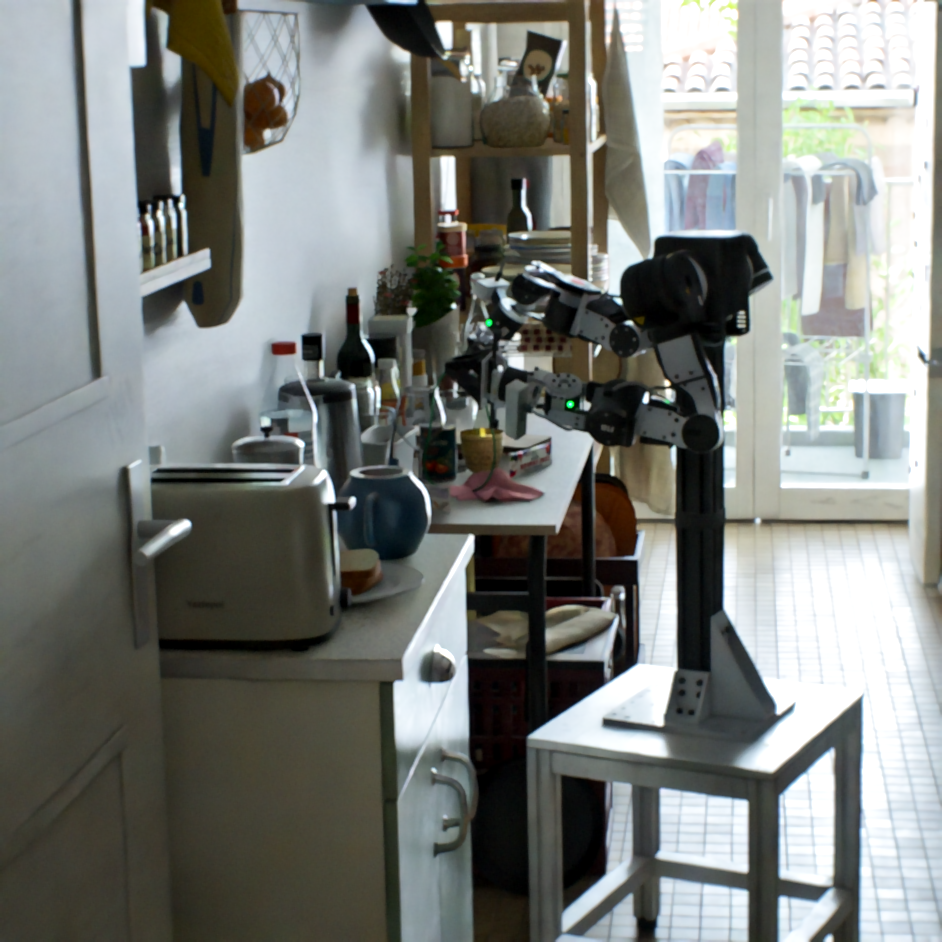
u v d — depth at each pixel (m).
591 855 4.031
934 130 5.774
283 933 2.564
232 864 2.555
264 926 2.565
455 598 3.009
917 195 6.133
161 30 3.083
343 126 4.474
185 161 3.113
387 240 5.025
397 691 2.510
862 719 3.643
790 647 5.637
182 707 2.525
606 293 3.699
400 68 5.206
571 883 4.023
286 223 3.923
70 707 2.103
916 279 6.154
